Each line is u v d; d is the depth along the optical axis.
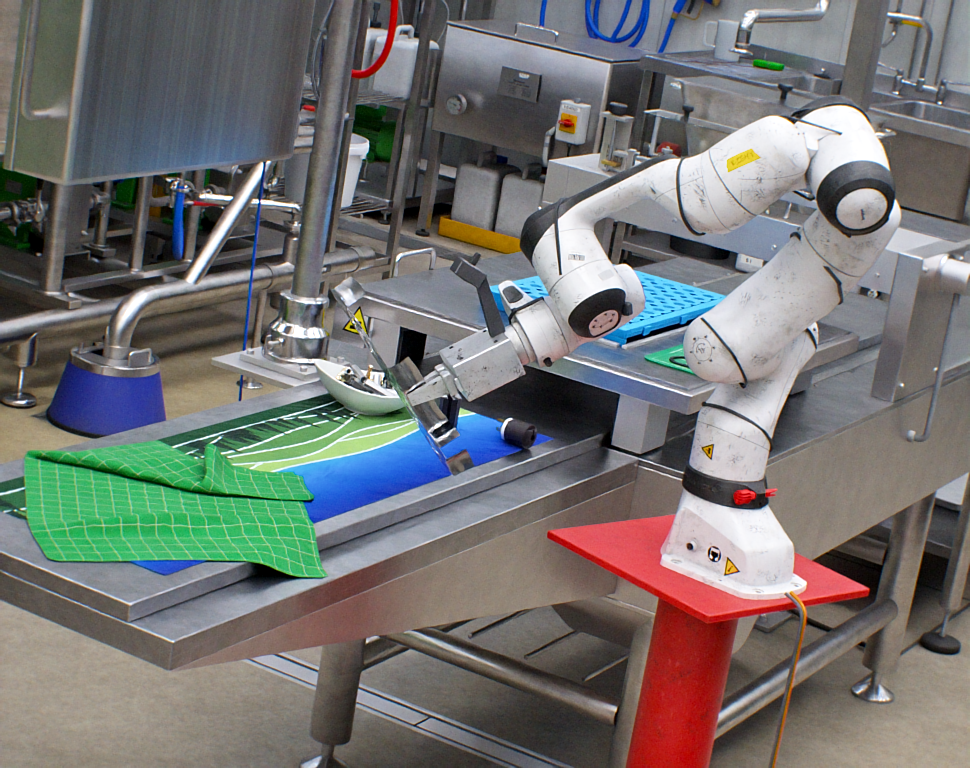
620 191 3.178
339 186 7.687
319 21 10.347
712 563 3.330
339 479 3.420
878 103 8.541
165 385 6.773
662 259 8.902
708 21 9.400
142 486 3.241
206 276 6.563
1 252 6.802
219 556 3.027
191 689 4.731
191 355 7.125
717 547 3.323
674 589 3.268
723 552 3.316
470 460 3.336
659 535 3.488
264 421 3.637
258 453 3.476
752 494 3.322
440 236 9.402
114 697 4.631
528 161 9.916
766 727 5.025
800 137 3.077
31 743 4.367
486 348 3.242
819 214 3.187
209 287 6.540
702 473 3.340
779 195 3.098
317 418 3.698
